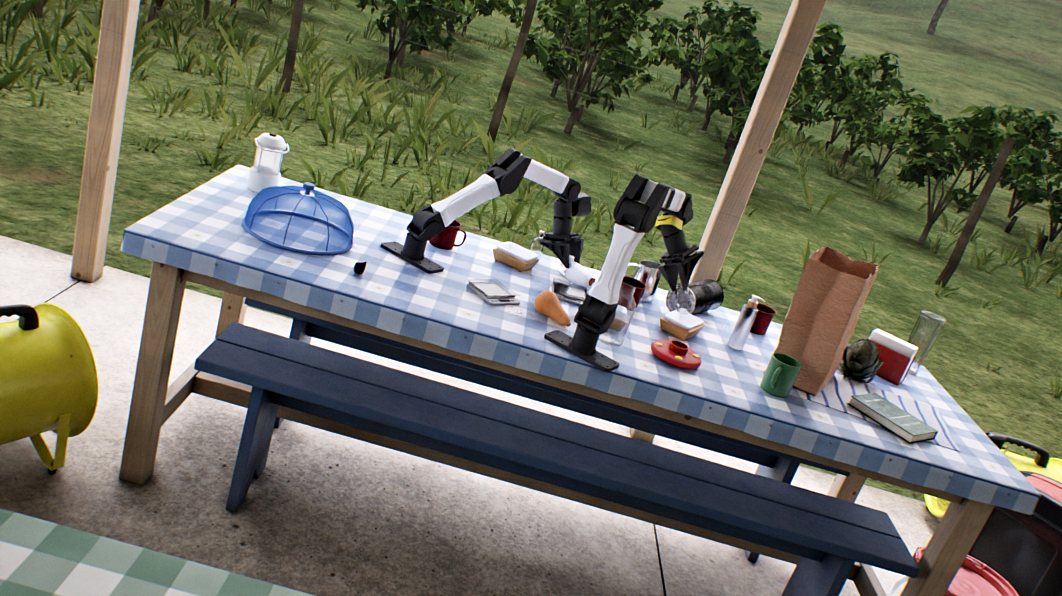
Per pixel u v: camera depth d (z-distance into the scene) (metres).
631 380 2.226
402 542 2.568
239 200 2.606
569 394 2.814
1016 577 2.981
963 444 2.436
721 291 2.853
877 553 2.385
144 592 1.133
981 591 2.760
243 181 2.779
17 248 3.597
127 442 2.433
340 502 2.658
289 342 2.550
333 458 2.860
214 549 2.324
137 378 2.365
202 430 2.799
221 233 2.329
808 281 2.400
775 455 2.845
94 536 1.198
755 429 2.245
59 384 2.302
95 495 2.386
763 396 2.346
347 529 2.552
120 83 3.243
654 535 2.973
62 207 4.185
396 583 2.401
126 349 3.117
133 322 3.307
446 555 2.569
